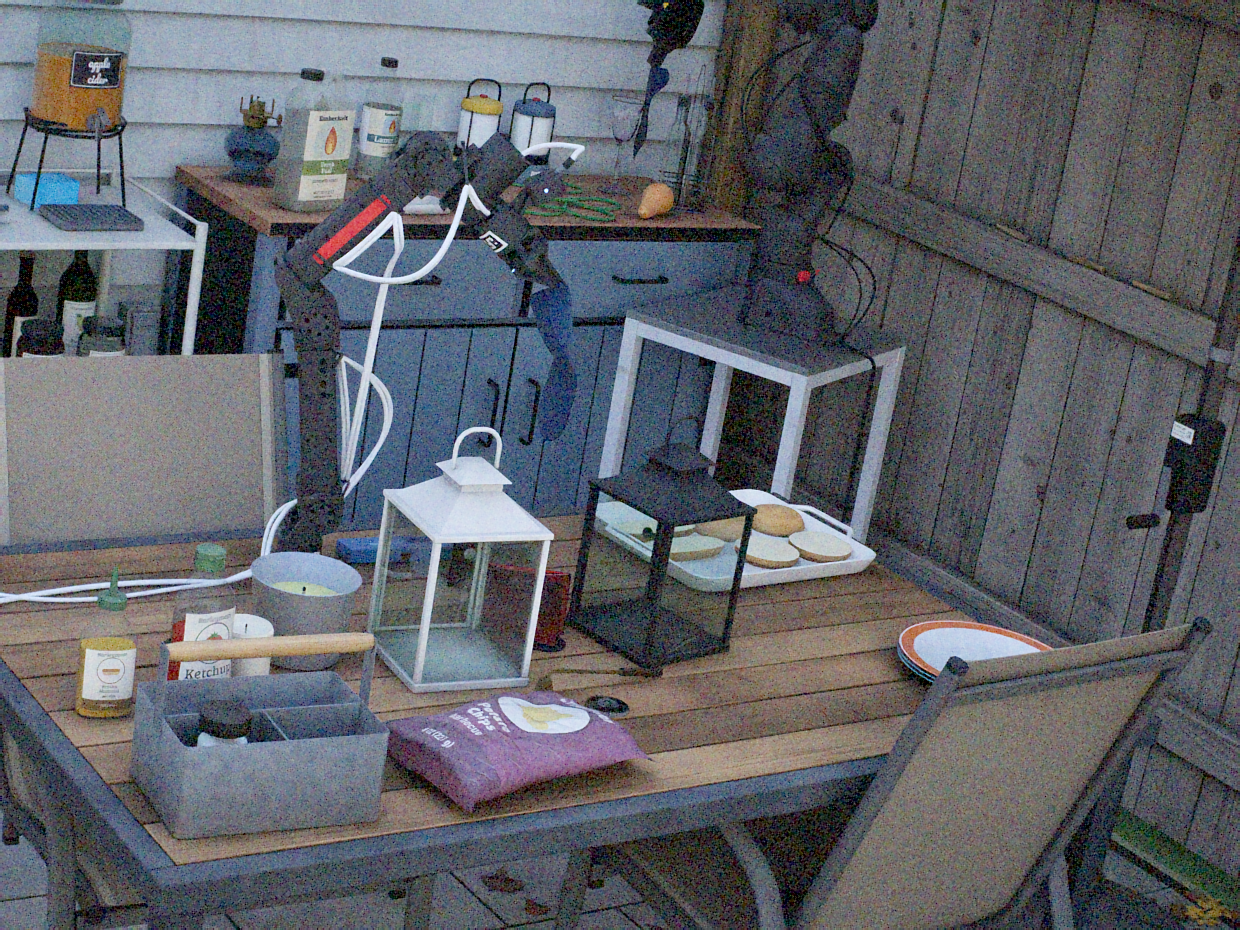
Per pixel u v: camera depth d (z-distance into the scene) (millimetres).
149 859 2374
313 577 2965
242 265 4498
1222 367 3715
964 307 4908
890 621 3402
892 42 5046
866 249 5151
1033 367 4750
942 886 3082
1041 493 4748
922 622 3330
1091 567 4641
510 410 4840
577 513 3621
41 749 2580
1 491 3163
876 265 5127
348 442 3117
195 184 4628
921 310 5017
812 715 3029
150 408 3294
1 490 3163
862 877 2941
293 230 4402
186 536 3249
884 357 4788
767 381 5454
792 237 4663
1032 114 4714
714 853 3299
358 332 4561
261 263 4417
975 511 4908
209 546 2672
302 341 3013
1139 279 4501
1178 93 4391
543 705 2791
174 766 2415
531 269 3054
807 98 4548
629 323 4691
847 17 4569
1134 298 4464
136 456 3281
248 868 2395
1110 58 4531
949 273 4941
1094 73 4568
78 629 2886
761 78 5384
